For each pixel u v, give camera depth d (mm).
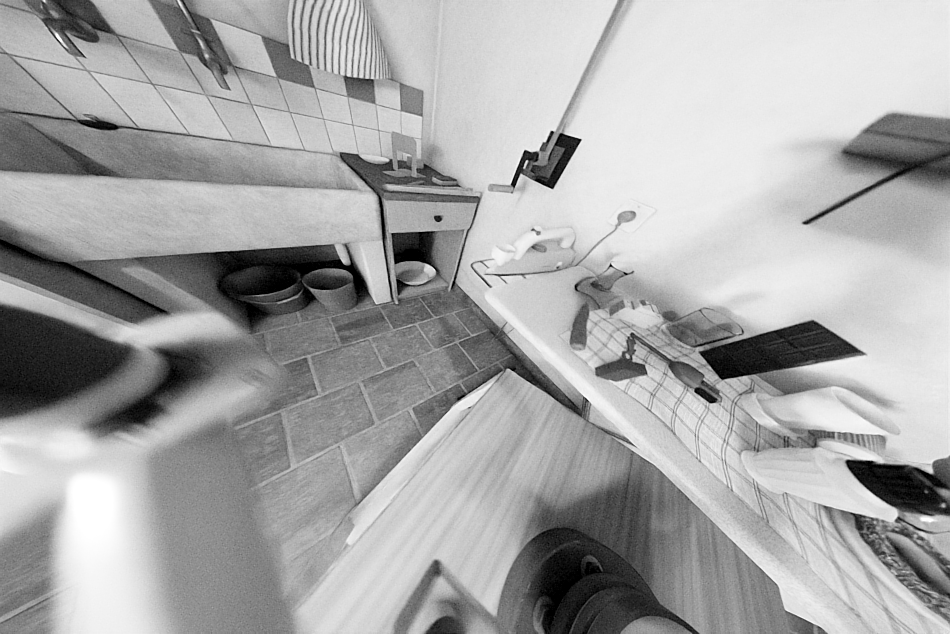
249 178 827
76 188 412
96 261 541
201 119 684
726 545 298
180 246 568
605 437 371
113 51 537
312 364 960
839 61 293
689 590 256
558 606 193
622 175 530
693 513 317
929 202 285
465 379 1081
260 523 59
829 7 285
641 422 286
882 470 196
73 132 581
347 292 1101
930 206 285
